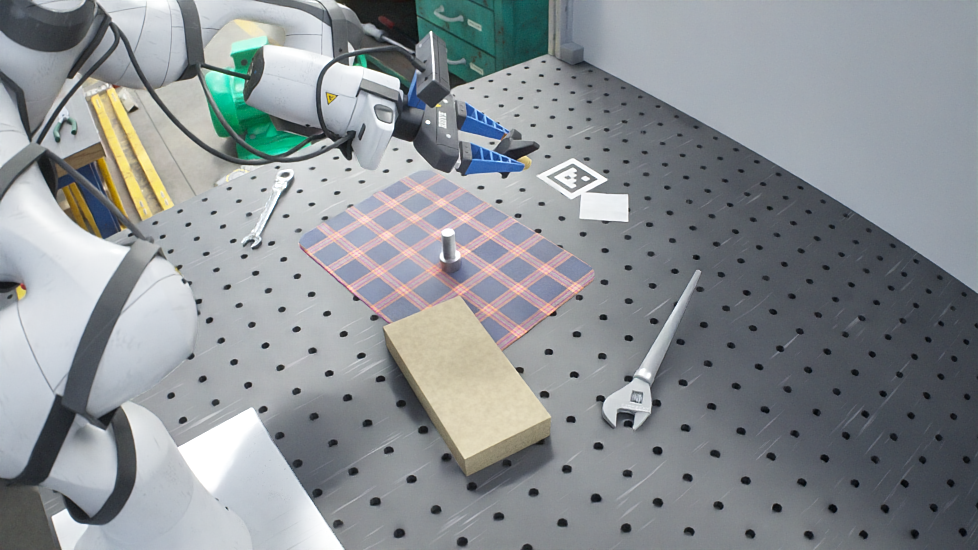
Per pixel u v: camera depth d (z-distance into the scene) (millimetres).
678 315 934
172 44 704
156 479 551
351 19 864
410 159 1283
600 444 833
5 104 499
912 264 1036
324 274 1062
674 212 1145
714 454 820
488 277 1043
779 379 885
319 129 859
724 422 841
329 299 1023
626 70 1460
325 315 1010
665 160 1255
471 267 1060
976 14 791
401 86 2985
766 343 931
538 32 2086
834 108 1080
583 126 1346
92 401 461
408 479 809
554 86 1468
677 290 1012
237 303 1023
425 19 2297
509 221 1137
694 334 949
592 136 1319
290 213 1177
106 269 472
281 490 772
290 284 1049
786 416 841
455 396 837
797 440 814
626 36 1411
